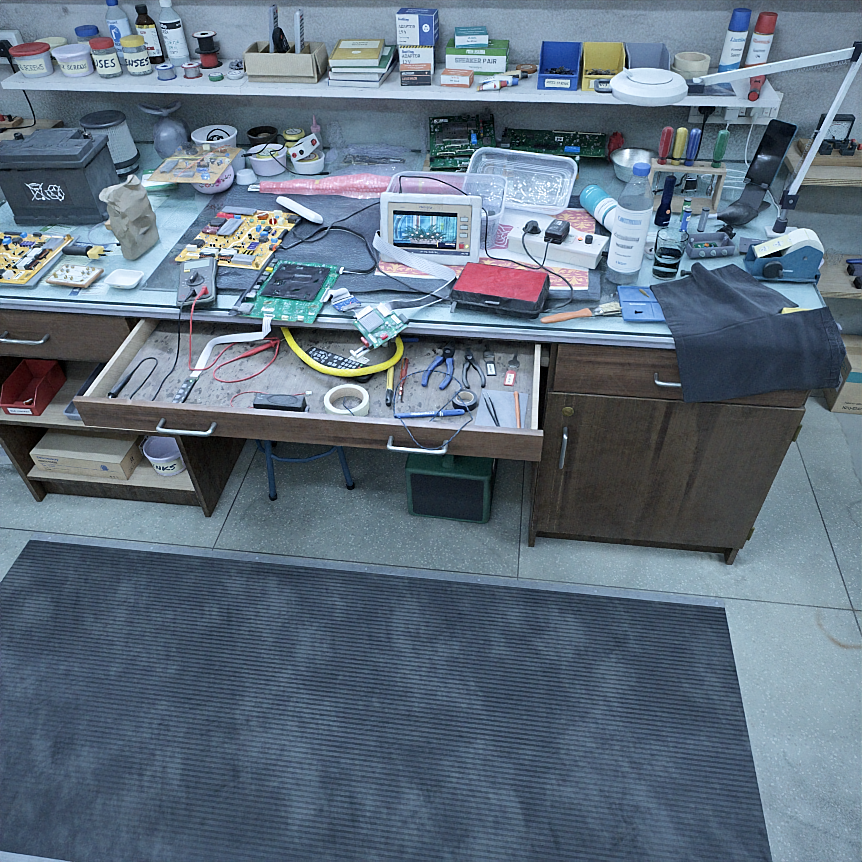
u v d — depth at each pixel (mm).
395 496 2262
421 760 1662
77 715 1757
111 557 2107
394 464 2365
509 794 1604
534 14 1966
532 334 1546
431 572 2045
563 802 1589
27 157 1824
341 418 1402
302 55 1920
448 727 1717
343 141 2283
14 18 2153
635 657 1840
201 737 1712
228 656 1866
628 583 2007
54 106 2328
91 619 1955
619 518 1937
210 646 1889
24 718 1754
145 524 2199
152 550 2122
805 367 1496
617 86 1599
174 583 2037
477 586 2008
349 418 1402
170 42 2056
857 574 2014
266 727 1726
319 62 1947
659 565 2050
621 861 1502
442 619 1934
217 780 1638
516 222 1887
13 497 2292
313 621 1937
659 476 1806
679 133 1807
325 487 2296
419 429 1386
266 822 1571
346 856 1520
